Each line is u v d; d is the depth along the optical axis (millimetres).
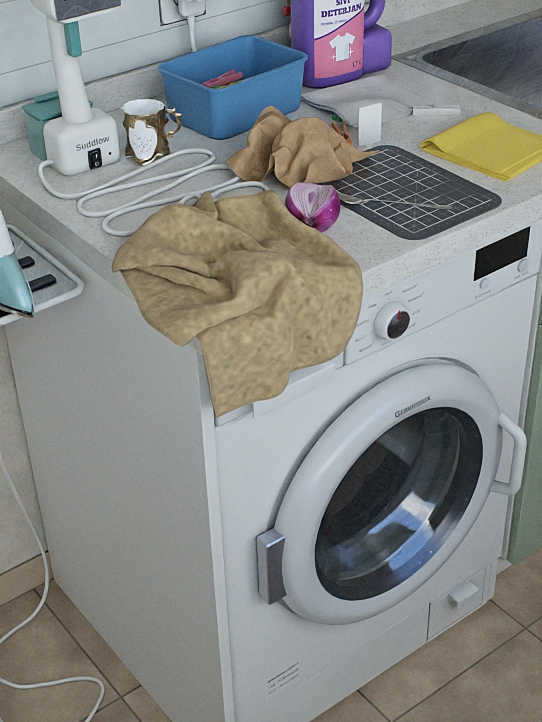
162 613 1747
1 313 1406
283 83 1706
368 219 1471
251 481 1502
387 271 1392
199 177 1583
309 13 1760
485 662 2007
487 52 2038
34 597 2158
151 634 1830
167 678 1848
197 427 1382
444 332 1618
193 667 1725
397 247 1412
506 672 1988
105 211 1493
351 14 1779
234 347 1272
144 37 1767
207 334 1259
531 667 1995
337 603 1691
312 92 1790
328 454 1525
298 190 1426
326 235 1441
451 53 1982
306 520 1542
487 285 1616
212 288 1306
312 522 1548
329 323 1338
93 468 1753
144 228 1388
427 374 1590
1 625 2103
